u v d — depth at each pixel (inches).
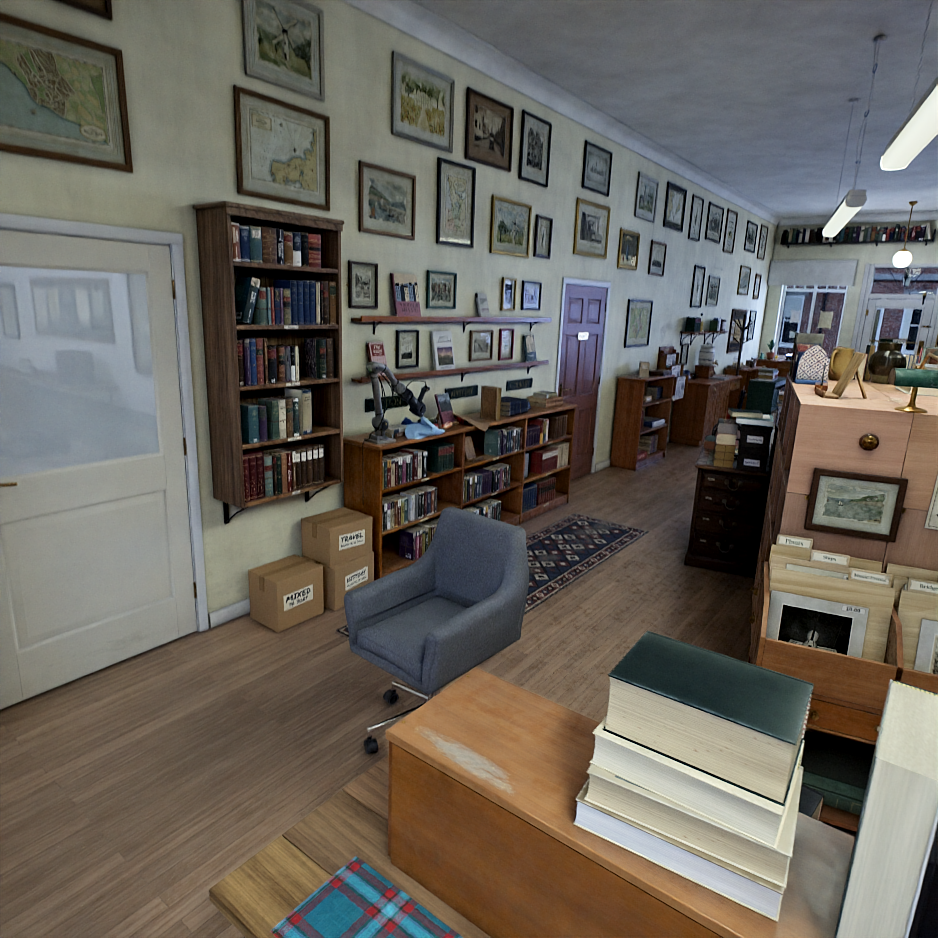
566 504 238.43
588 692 122.15
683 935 33.83
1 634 108.49
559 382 248.23
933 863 29.43
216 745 104.05
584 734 46.48
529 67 188.80
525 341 220.88
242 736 106.40
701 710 34.00
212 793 94.00
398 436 164.43
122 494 120.71
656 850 35.74
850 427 93.13
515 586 101.88
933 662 82.47
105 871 80.73
